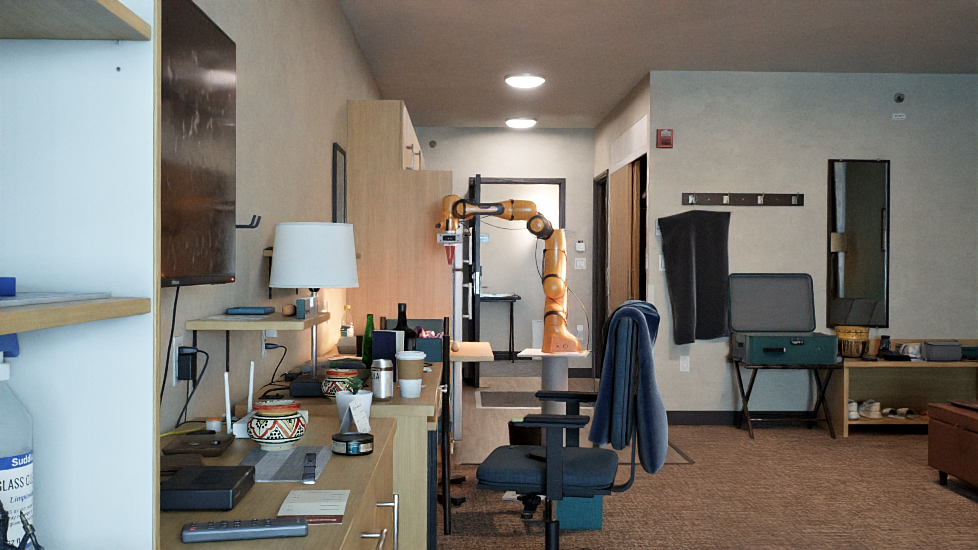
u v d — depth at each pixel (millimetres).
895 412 6919
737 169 7167
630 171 8122
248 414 2246
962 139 7216
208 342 2617
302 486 1668
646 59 6763
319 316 2671
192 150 1924
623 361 3141
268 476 1738
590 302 10155
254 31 3173
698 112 7154
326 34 4843
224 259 2188
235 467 1649
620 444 3160
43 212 1142
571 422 3050
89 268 1144
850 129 7190
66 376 1145
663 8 5427
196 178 1954
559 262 4949
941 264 7220
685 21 5712
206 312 2595
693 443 6410
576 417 3068
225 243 2196
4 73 1139
